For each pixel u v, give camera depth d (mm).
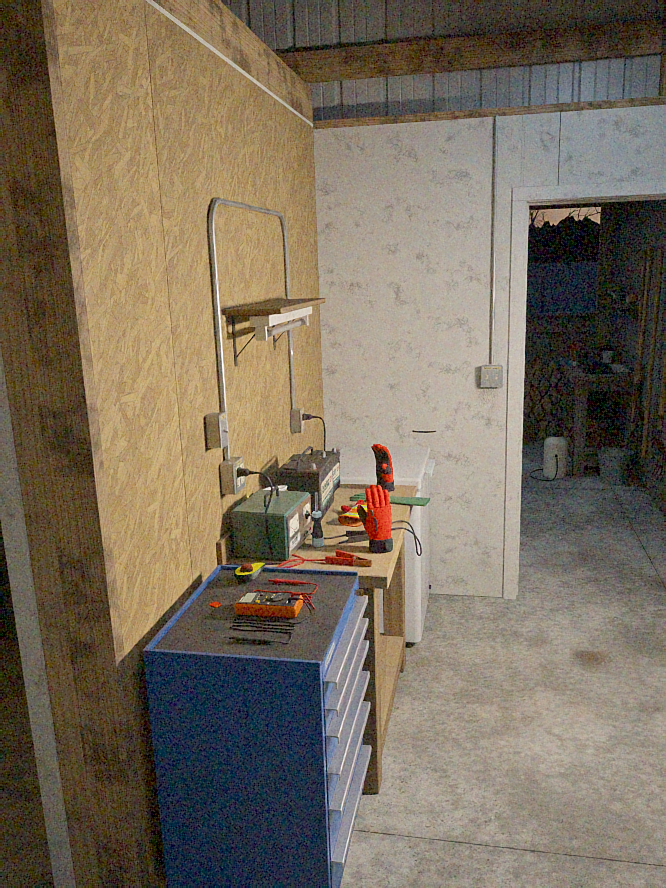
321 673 1753
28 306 1613
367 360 3938
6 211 1571
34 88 1496
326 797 1833
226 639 1881
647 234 5947
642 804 2533
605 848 2351
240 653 1810
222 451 2499
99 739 1858
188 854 1944
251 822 1880
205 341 2333
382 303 3852
